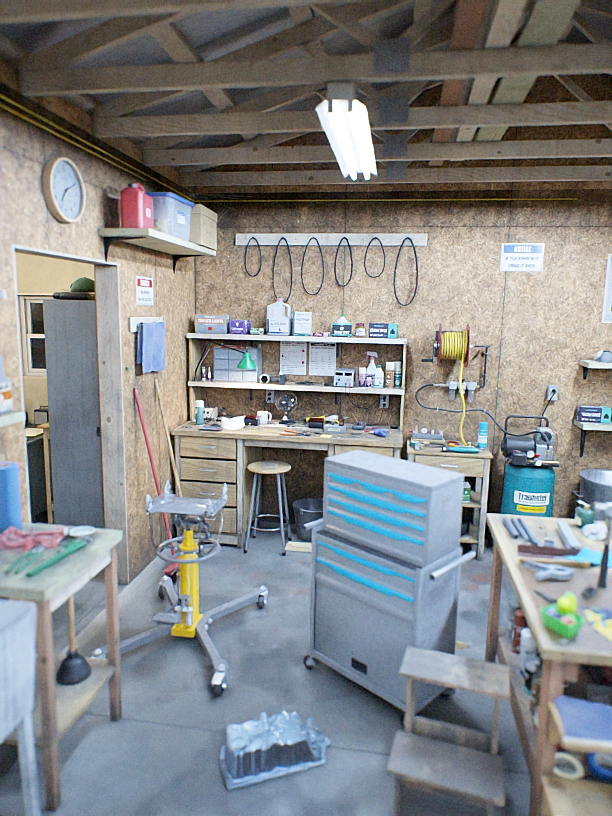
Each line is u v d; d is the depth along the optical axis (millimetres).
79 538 2269
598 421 4231
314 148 3502
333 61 2273
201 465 4278
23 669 1752
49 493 4603
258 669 2893
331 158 3496
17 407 2572
